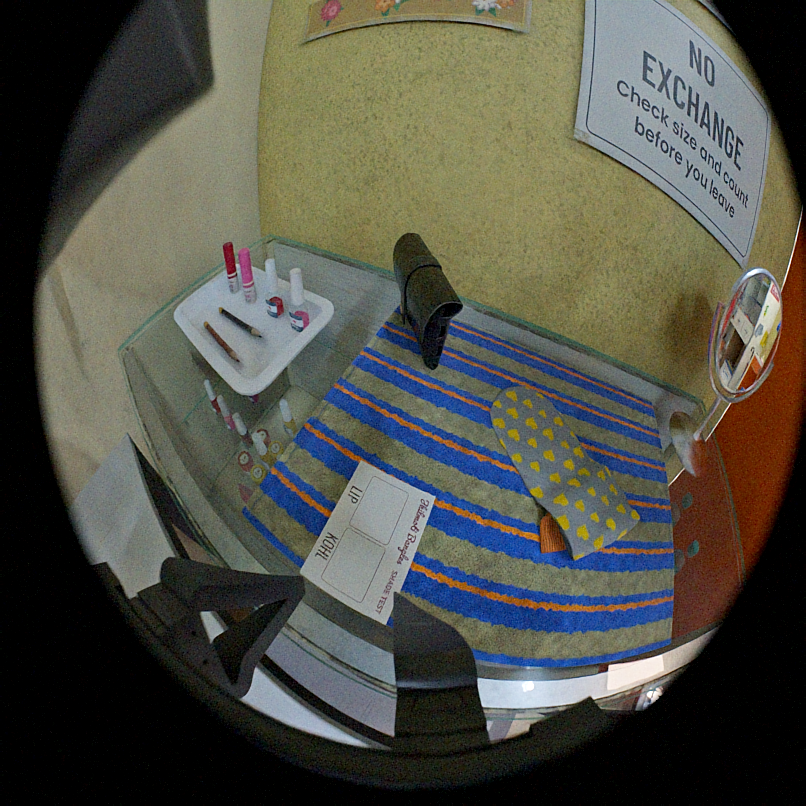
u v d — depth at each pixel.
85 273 0.121
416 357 0.320
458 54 0.280
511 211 0.362
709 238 0.216
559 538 0.166
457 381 0.300
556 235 0.349
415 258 0.328
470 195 0.374
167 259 0.320
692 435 0.222
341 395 0.262
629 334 0.355
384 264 0.481
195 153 0.311
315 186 0.461
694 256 0.245
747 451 0.156
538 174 0.323
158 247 0.291
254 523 0.145
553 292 0.387
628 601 0.101
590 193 0.302
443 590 0.139
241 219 0.498
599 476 0.201
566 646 0.090
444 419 0.260
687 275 0.263
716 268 0.222
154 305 0.306
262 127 0.439
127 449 0.136
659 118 0.192
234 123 0.375
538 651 0.093
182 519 0.217
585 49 0.202
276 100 0.399
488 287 0.427
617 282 0.334
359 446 0.223
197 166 0.329
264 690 0.051
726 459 0.223
